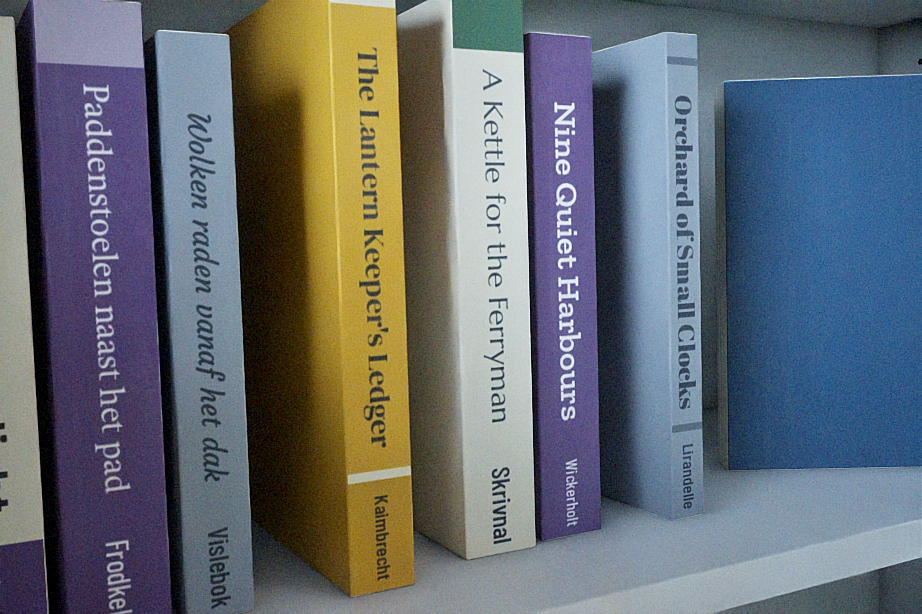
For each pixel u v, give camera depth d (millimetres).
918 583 828
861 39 822
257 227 452
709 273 755
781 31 779
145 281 345
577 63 439
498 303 420
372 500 381
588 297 447
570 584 387
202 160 352
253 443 477
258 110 441
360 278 375
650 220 469
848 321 552
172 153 347
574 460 448
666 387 466
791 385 555
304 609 369
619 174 486
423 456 451
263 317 452
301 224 402
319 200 383
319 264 387
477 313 416
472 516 419
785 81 544
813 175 547
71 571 338
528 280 426
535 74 429
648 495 482
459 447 419
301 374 412
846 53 815
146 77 363
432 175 426
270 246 438
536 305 435
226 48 354
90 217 335
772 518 468
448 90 409
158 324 369
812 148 546
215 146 354
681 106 459
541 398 438
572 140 439
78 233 334
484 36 411
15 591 333
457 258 411
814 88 544
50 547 371
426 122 429
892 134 544
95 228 336
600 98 496
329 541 395
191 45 348
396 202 380
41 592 337
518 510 429
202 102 351
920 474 542
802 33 790
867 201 547
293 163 406
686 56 459
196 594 358
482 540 422
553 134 434
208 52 351
